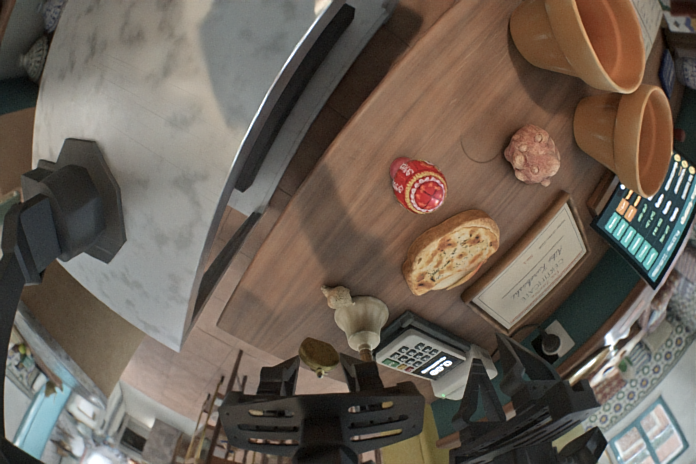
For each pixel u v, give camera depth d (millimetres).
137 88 184
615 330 278
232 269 1214
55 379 644
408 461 649
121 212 246
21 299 227
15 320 233
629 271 288
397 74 226
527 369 157
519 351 170
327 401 139
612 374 1661
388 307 361
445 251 290
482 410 413
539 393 117
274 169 859
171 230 266
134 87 183
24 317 208
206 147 228
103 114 187
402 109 243
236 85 203
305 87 736
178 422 2504
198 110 209
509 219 307
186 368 1669
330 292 323
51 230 157
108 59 155
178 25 161
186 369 1677
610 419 1448
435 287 315
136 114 198
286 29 183
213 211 260
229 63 192
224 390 1818
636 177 150
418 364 373
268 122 693
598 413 1679
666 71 154
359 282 337
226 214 1078
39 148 173
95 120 187
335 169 268
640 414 1078
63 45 112
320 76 727
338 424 130
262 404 132
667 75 158
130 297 316
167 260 286
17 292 77
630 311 260
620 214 255
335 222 296
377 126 250
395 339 361
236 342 1480
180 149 225
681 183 155
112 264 285
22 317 212
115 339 524
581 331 333
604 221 277
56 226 163
